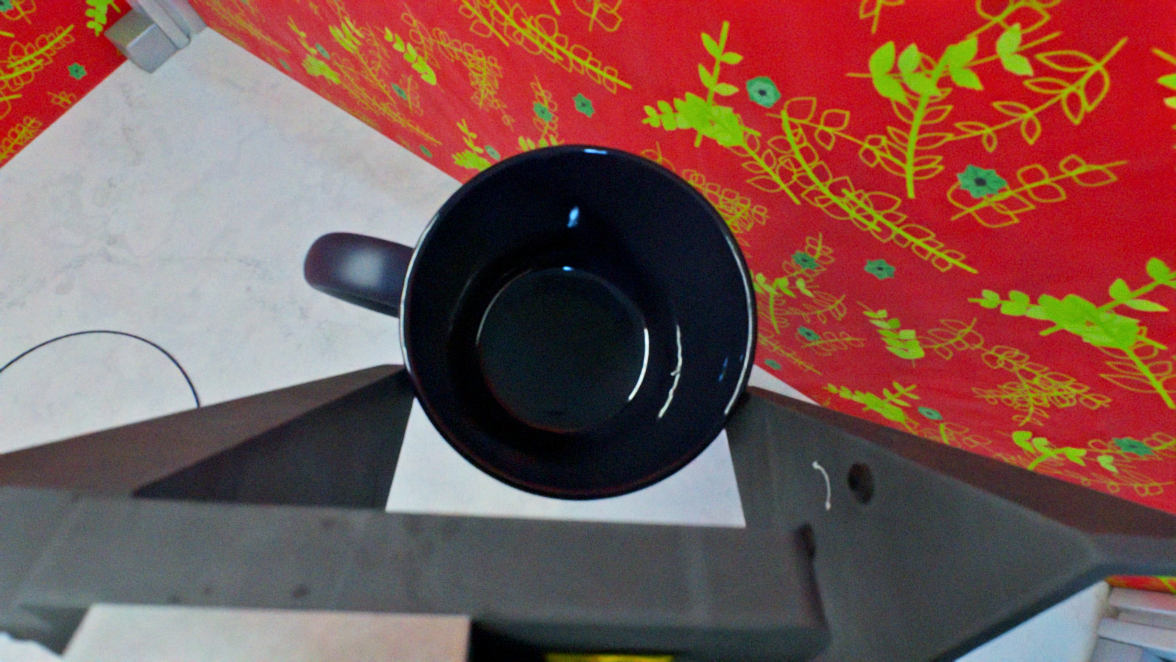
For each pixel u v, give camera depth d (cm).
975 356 30.7
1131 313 22.7
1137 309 22.4
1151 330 22.8
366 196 55.5
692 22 23.9
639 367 21.6
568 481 13.1
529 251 20.9
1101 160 18.7
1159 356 23.6
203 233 54.5
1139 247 20.3
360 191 55.7
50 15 54.0
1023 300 25.5
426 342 13.8
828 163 25.7
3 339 51.4
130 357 50.6
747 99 25.5
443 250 13.8
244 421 7.0
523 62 33.3
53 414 49.1
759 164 28.5
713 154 29.9
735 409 12.7
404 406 13.3
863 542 8.3
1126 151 18.0
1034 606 5.5
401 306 12.4
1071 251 22.1
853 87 21.9
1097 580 5.1
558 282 21.8
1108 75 16.6
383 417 11.6
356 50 45.3
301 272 53.0
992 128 20.0
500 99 38.3
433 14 34.7
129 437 6.0
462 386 18.4
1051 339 26.4
